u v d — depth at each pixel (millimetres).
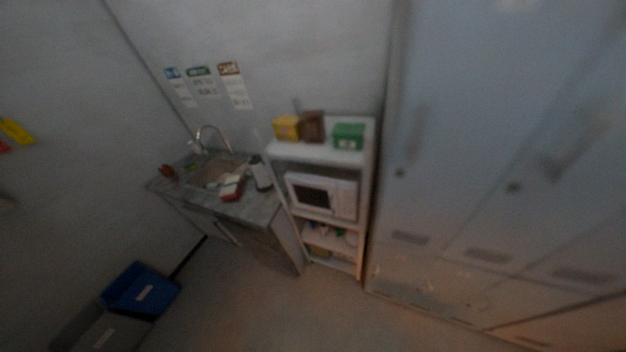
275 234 998
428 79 293
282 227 1035
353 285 1354
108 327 1013
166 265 1489
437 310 1011
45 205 855
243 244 1306
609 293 456
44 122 832
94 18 962
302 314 1243
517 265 515
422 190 456
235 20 808
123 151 1156
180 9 863
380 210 592
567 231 381
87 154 994
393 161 429
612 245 361
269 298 1349
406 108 337
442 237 553
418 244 626
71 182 940
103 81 1030
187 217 1623
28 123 785
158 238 1413
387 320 1159
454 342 1029
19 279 783
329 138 738
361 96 836
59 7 836
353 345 1081
